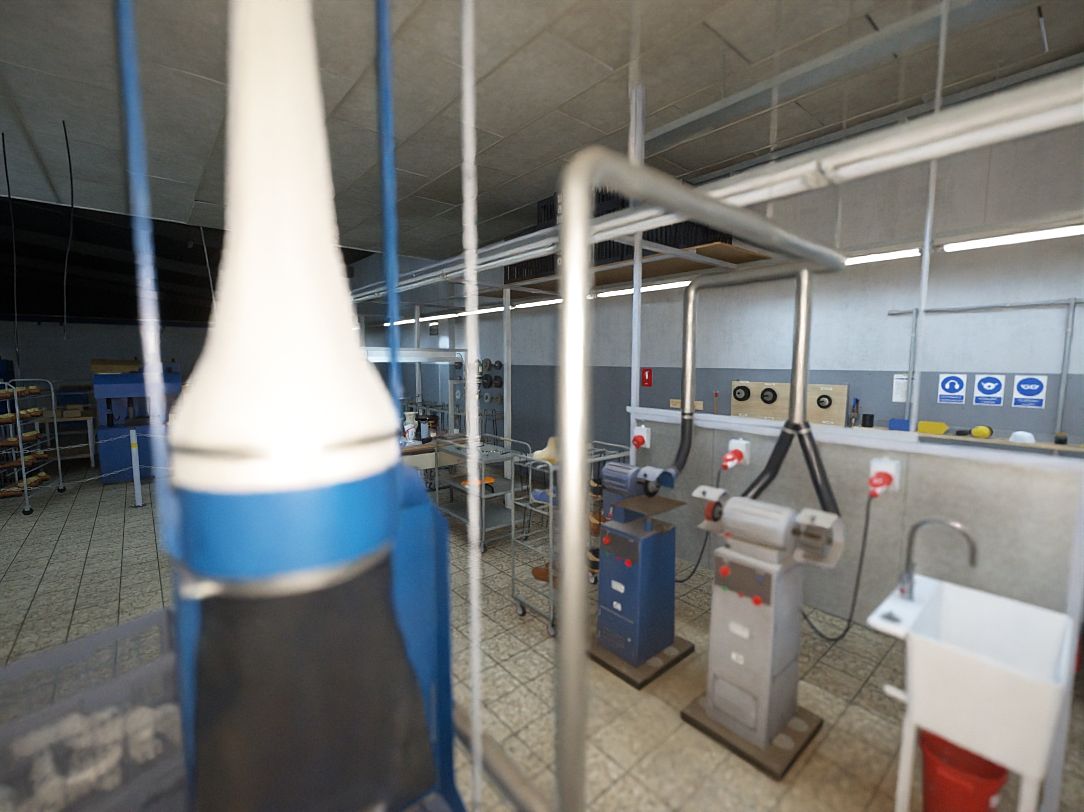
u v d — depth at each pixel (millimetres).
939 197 3475
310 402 975
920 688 1689
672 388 5308
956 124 1592
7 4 2463
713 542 2992
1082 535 1796
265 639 1383
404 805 1722
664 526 2744
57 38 2723
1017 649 1908
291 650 1432
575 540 1180
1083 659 2922
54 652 1677
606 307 5970
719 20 2569
